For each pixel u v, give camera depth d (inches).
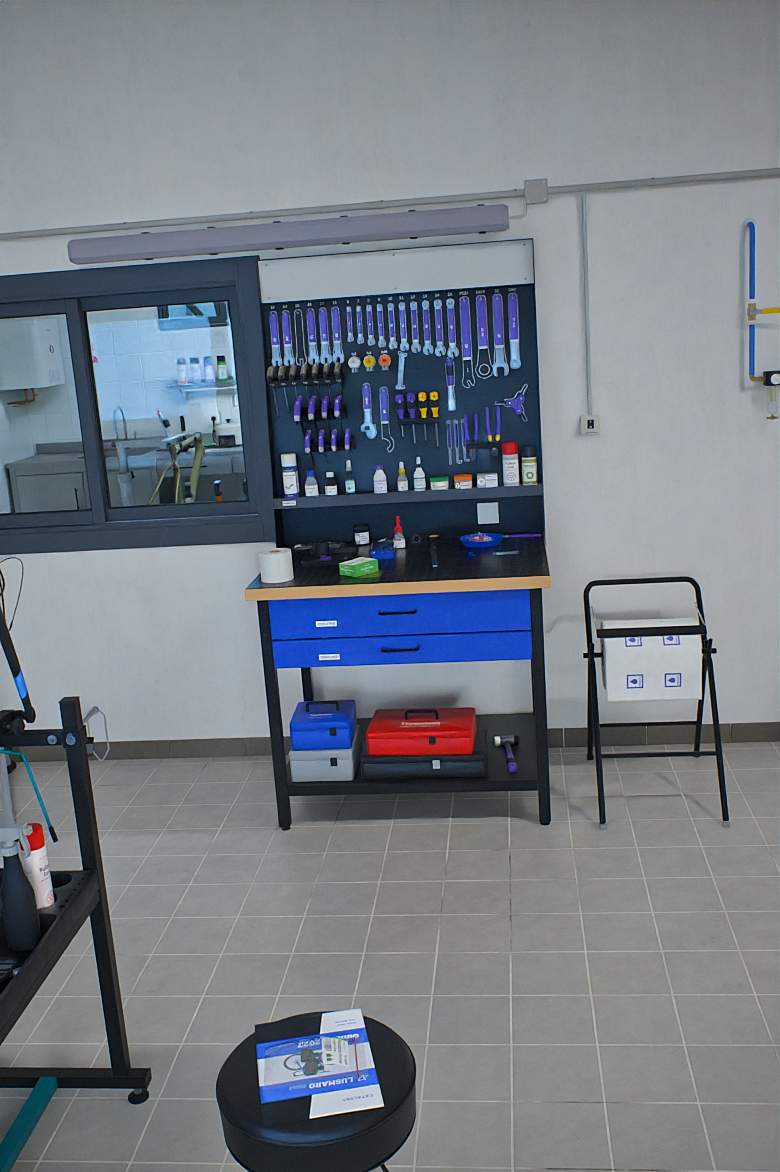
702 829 151.99
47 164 170.16
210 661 186.37
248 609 183.57
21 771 189.77
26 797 178.86
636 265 165.03
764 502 171.18
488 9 158.99
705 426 169.43
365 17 160.86
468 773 157.02
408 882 143.57
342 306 169.52
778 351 165.85
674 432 170.09
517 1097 103.29
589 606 168.07
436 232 163.11
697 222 162.80
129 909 141.91
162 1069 110.79
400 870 146.81
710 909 132.25
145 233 168.42
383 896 140.58
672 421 169.74
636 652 157.41
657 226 163.48
